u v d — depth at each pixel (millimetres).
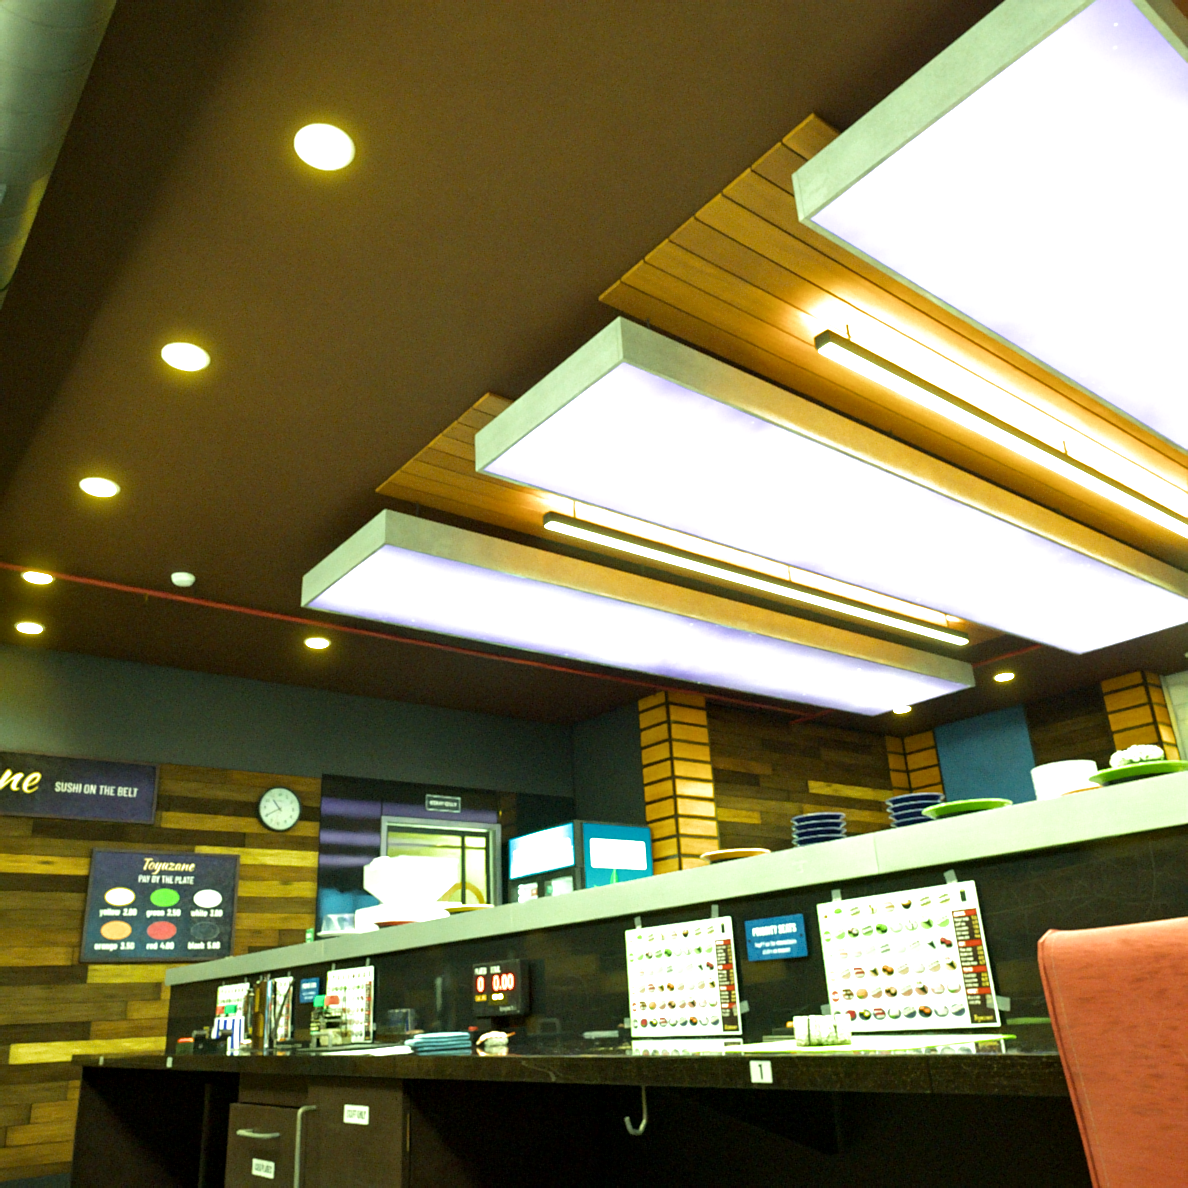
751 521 4447
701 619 5533
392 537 4468
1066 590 5431
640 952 2258
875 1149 1728
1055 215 2767
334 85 2611
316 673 6995
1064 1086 1001
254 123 2708
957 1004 1649
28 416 3928
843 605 5819
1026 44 2254
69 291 3280
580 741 8504
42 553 5045
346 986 3317
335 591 4928
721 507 4307
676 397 3508
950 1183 1613
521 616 5368
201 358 3632
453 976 2849
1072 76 2341
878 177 2606
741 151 2888
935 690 7113
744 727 8333
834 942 1859
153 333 3502
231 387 3823
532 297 3434
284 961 3710
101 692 6406
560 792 8358
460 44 2520
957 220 2767
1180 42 2261
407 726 7684
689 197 3044
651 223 3137
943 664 6878
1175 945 806
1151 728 7834
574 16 2465
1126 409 3733
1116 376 3524
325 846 6980
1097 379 3536
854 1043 1406
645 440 3764
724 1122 1996
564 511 4884
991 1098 1587
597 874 7128
